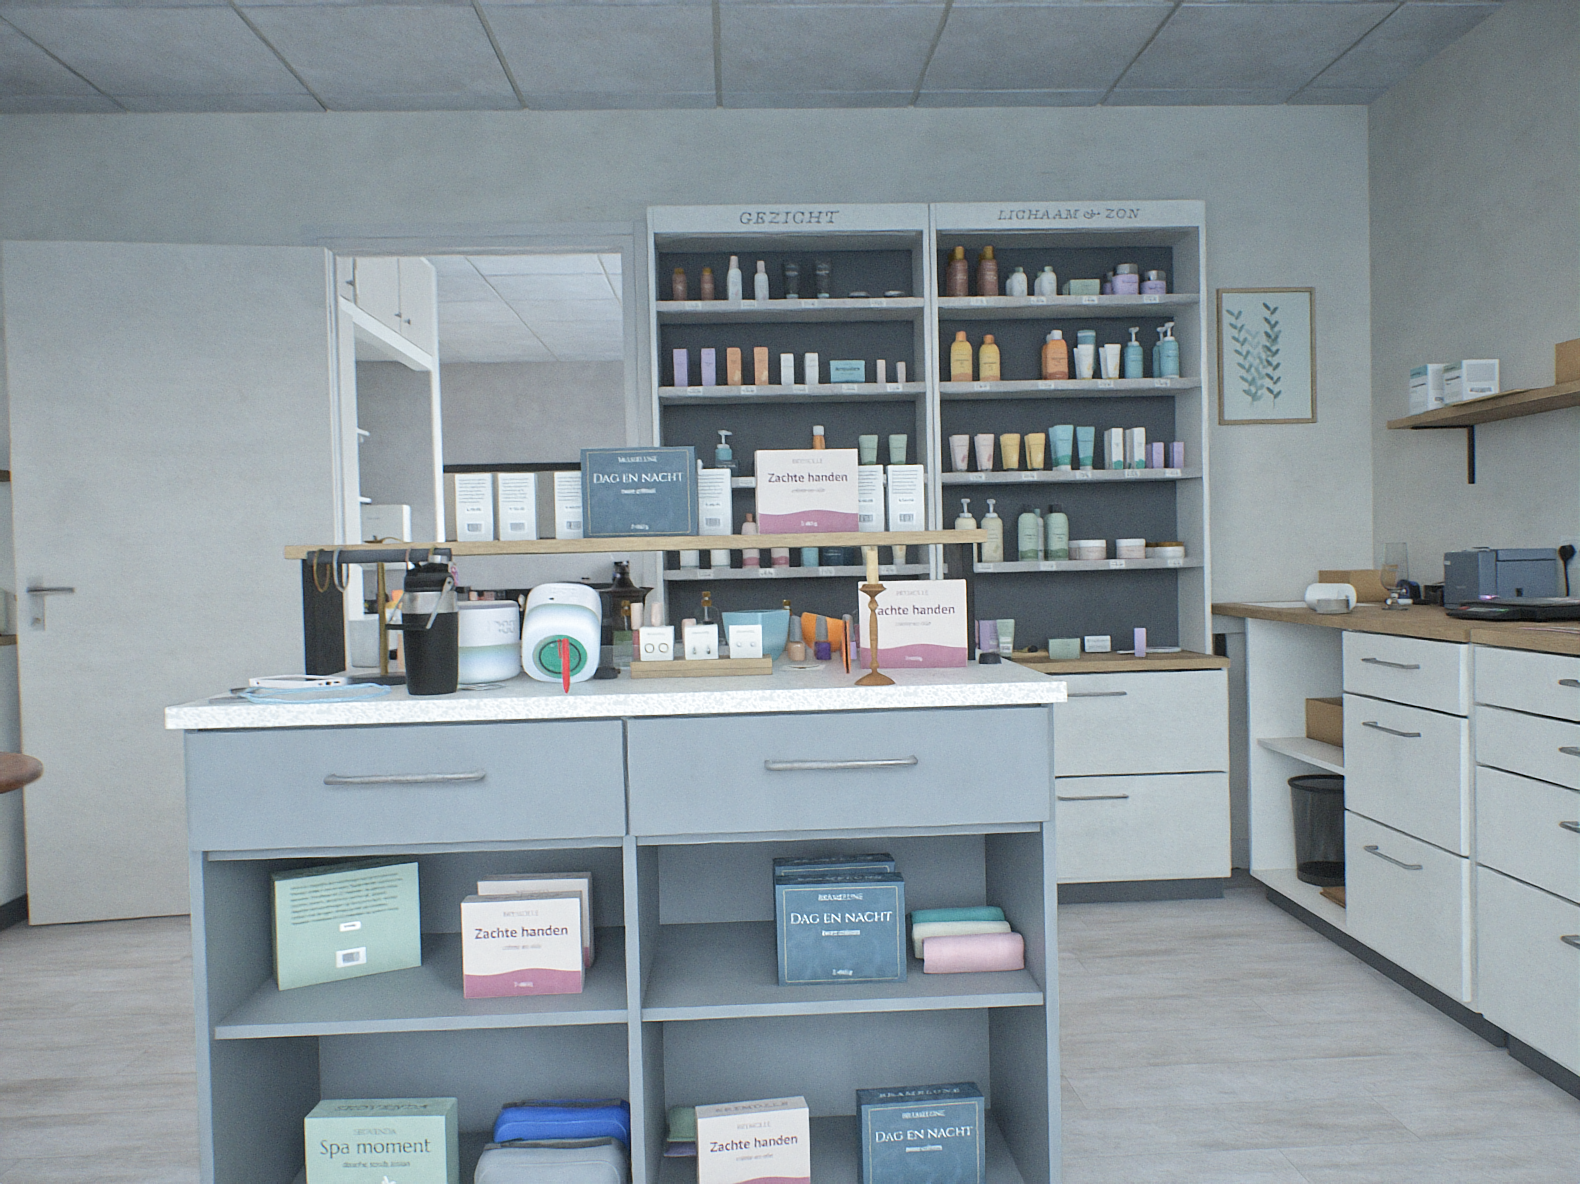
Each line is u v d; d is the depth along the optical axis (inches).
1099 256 164.88
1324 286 167.98
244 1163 73.30
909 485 88.40
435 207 161.97
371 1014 70.98
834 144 164.27
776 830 69.37
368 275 198.33
